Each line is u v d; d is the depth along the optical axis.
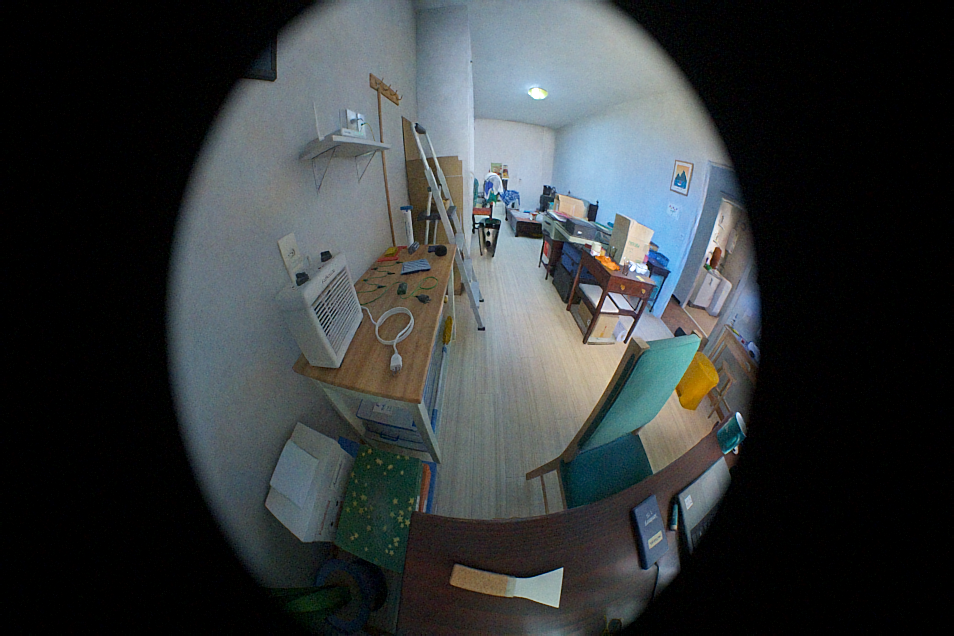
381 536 0.316
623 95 1.304
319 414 0.593
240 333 0.264
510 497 0.746
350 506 0.356
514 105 3.326
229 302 0.225
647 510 0.145
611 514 0.178
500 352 1.479
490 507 0.718
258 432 0.287
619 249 1.256
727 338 0.483
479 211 3.612
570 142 3.745
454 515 0.694
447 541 0.194
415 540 0.192
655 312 1.774
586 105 2.237
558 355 1.428
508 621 0.097
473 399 1.186
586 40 0.713
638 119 1.337
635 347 0.255
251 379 0.293
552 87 2.062
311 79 0.280
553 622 0.081
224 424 0.174
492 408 1.134
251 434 0.259
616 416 0.322
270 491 0.245
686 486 0.131
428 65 1.098
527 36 0.999
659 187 1.388
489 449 0.945
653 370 0.254
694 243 1.519
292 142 0.330
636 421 0.369
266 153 0.247
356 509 0.355
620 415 0.321
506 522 0.213
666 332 1.533
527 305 1.944
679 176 0.969
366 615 0.210
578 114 2.802
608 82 1.230
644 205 1.784
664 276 1.507
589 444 0.390
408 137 1.304
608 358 1.355
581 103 2.246
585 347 1.473
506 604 0.118
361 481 0.418
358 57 0.441
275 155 0.283
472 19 0.848
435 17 0.742
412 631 0.084
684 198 0.994
